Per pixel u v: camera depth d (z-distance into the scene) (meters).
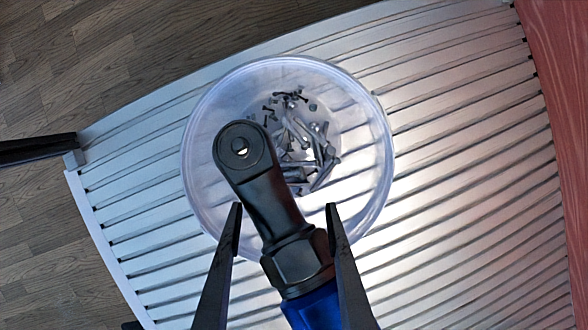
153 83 1.316
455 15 0.478
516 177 0.520
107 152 0.489
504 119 0.505
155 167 0.496
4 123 1.302
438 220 0.537
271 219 0.169
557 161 0.519
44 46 1.261
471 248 0.535
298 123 0.445
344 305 0.127
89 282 1.432
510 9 0.478
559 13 0.390
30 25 1.242
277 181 0.175
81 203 0.502
